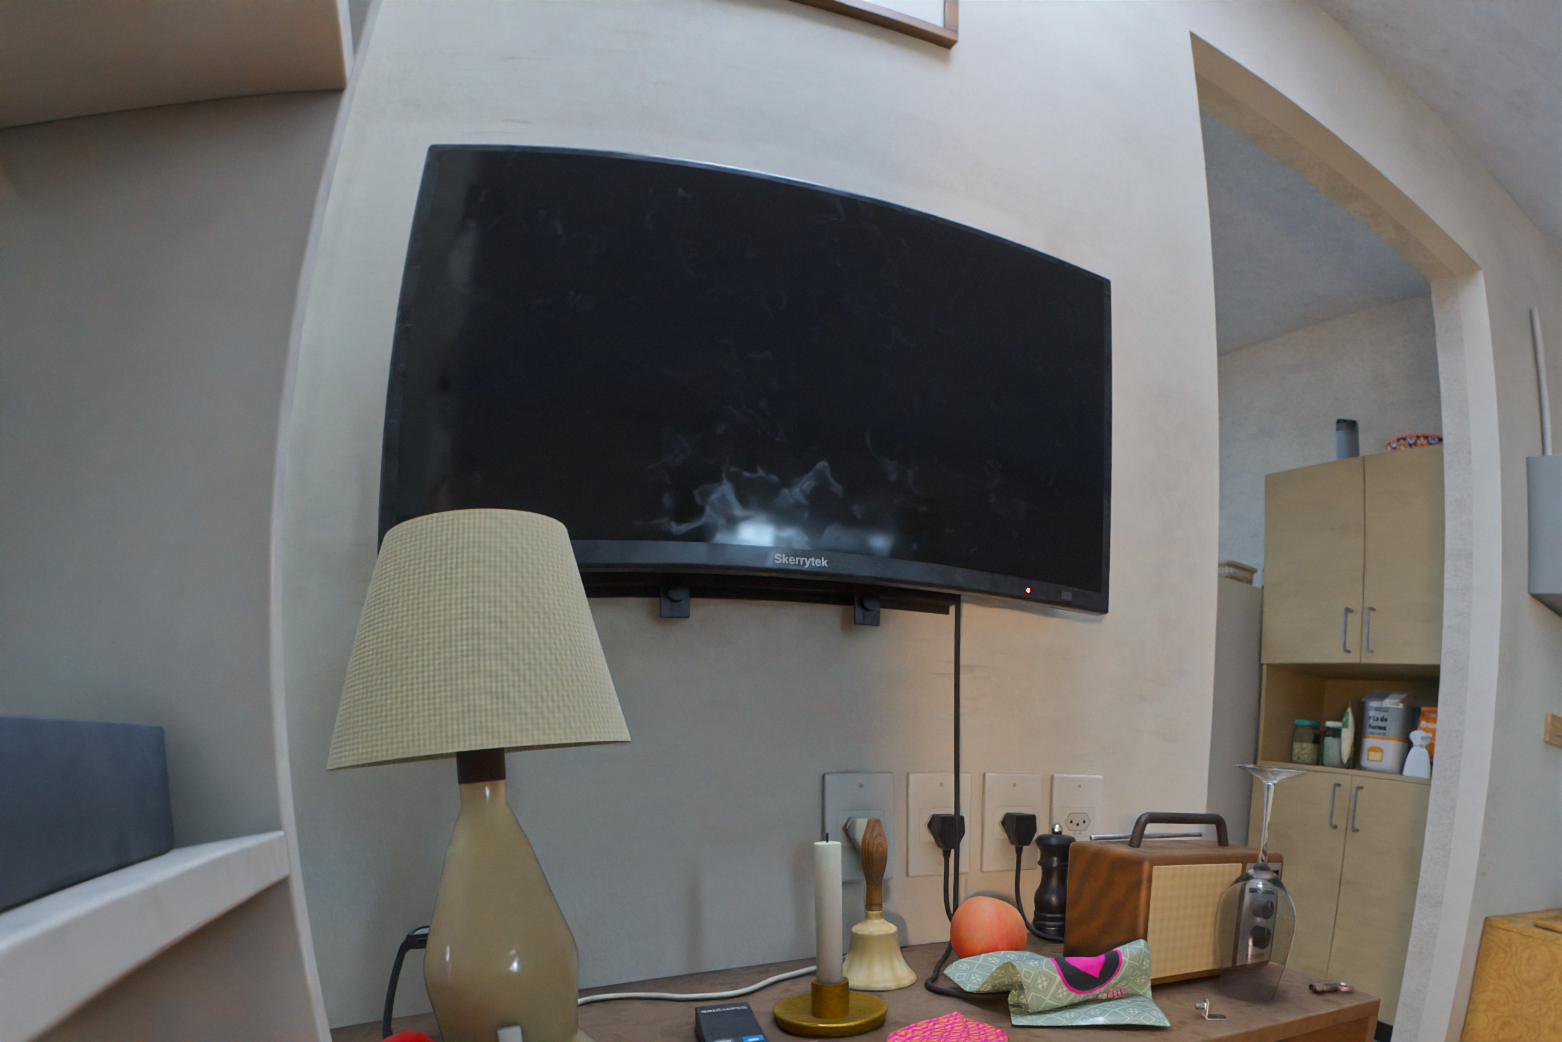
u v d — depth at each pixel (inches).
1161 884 29.17
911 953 35.49
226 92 3.90
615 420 20.65
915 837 35.07
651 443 21.51
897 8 18.53
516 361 18.31
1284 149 34.84
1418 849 79.49
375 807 24.21
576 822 28.17
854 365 23.44
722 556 24.14
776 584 28.03
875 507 25.93
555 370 19.03
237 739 8.76
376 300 17.17
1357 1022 31.47
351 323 17.12
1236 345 92.68
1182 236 30.44
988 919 30.93
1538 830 69.11
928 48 20.63
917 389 24.83
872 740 32.97
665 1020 26.64
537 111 16.01
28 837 4.42
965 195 25.13
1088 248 28.67
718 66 17.87
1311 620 84.58
